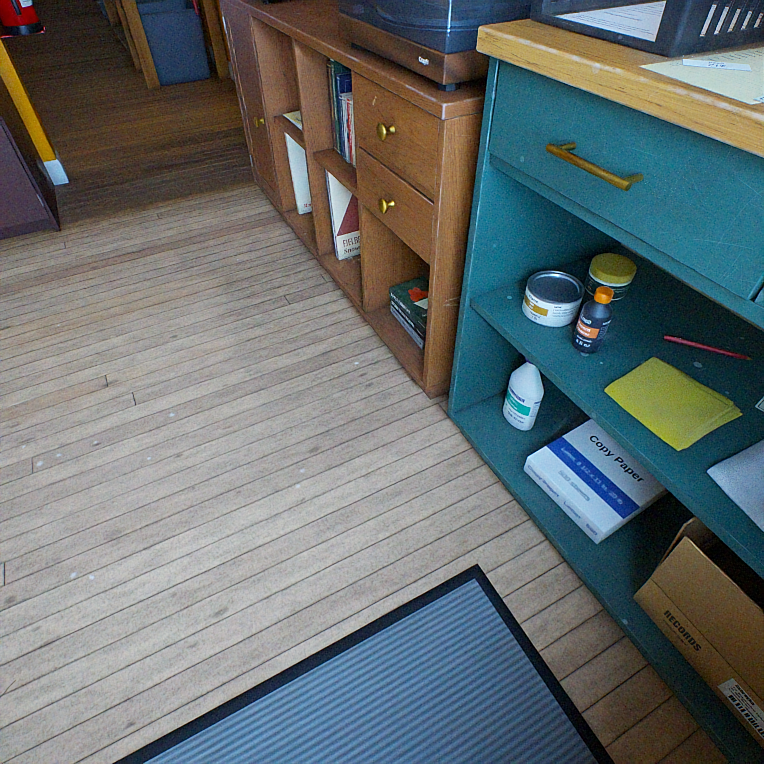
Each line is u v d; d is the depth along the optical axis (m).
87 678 0.952
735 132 0.452
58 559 1.121
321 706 0.911
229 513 1.196
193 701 0.923
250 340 1.636
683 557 0.773
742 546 0.636
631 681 0.933
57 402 1.458
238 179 2.497
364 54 1.056
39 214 2.073
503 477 1.137
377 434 1.355
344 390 1.471
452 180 0.930
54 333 1.680
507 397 1.216
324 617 1.025
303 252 2.006
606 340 0.916
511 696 0.916
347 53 1.065
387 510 1.194
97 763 0.859
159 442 1.349
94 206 2.325
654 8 0.736
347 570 1.094
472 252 0.935
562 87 0.629
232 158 2.683
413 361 1.393
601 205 0.640
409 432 1.358
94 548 1.139
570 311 0.922
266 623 1.019
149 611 1.039
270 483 1.253
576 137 0.637
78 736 0.887
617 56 0.568
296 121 1.695
